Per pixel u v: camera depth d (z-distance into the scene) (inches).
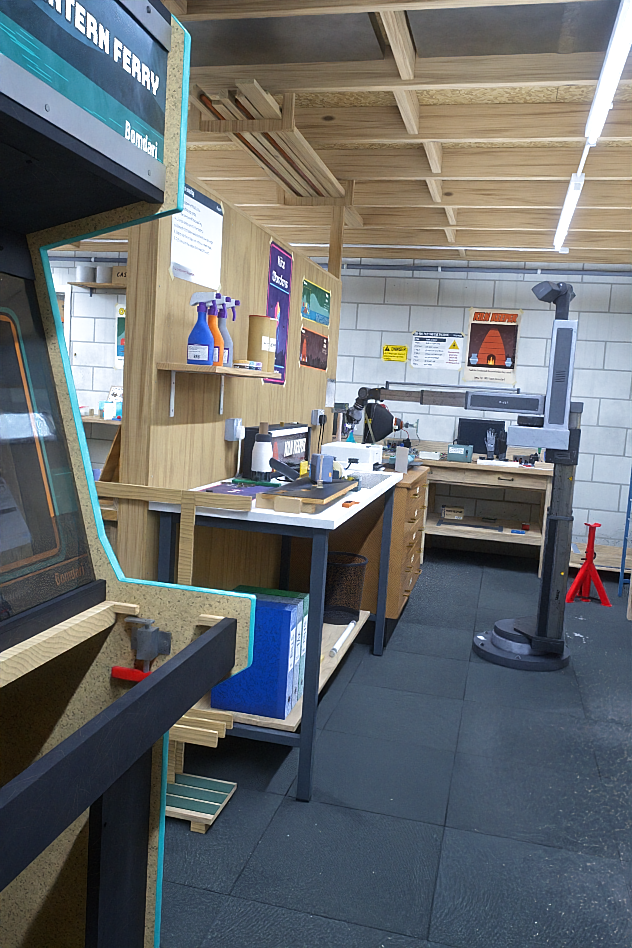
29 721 44.63
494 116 128.88
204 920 71.76
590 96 123.21
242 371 99.58
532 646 145.47
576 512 244.40
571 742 114.66
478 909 75.80
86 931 38.50
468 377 248.60
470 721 119.79
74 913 45.06
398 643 154.98
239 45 108.07
